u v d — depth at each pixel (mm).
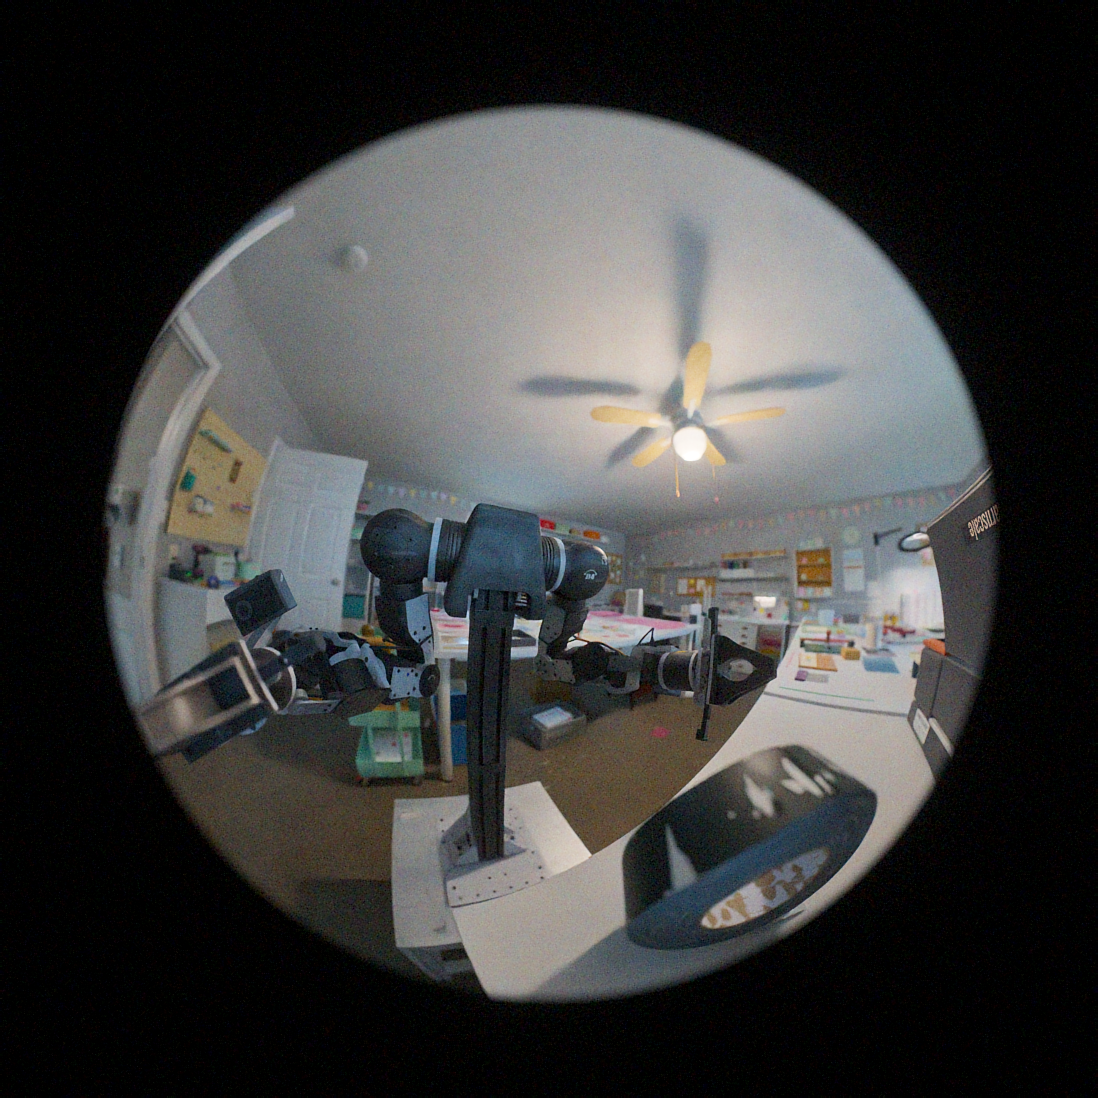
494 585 318
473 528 312
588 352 1079
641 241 431
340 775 639
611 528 5094
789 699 313
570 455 2302
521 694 2096
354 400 1359
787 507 2529
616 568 5338
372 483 2930
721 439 1615
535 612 341
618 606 4639
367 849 342
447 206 288
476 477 2981
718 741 1207
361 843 355
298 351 744
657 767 1057
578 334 964
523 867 257
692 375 878
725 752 212
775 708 288
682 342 884
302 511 1330
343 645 212
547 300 773
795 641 749
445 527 313
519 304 797
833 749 132
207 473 504
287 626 1200
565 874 84
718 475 2204
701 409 1352
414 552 281
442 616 1610
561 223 401
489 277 643
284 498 1233
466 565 303
